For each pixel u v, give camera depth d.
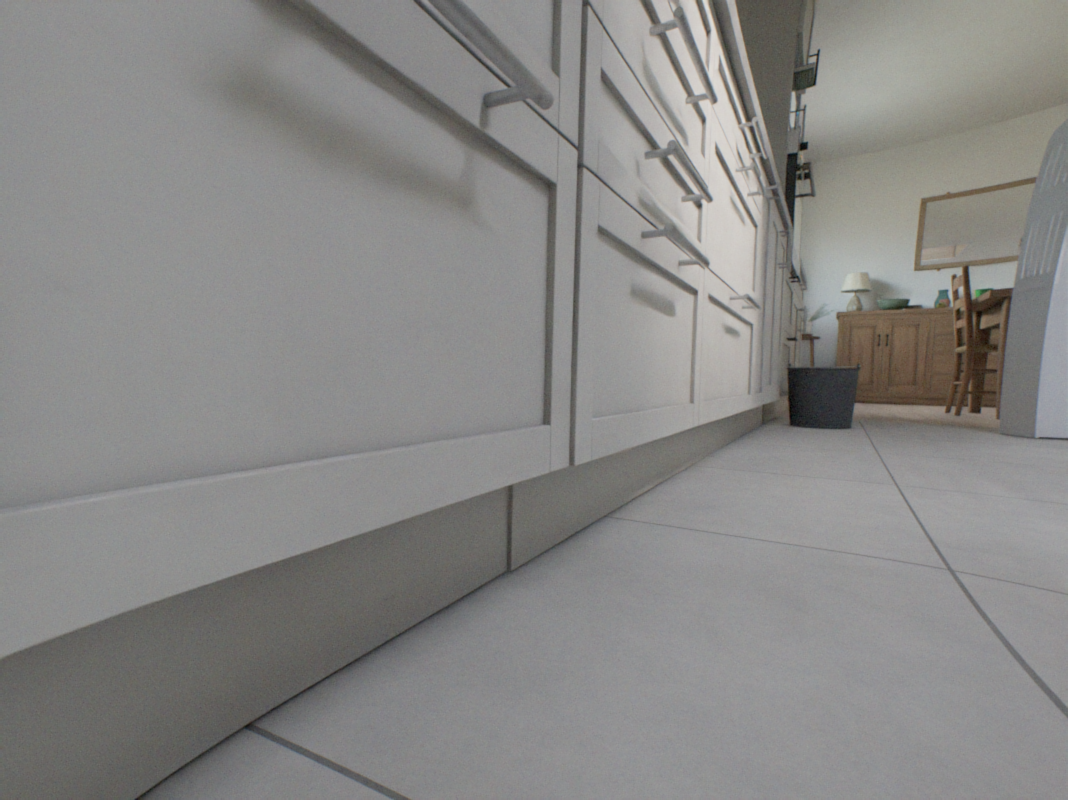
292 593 0.367
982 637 0.506
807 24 2.858
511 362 0.477
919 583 0.619
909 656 0.458
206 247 0.244
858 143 5.614
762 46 2.668
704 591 0.573
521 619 0.498
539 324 0.520
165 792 0.302
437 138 0.379
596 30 0.573
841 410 2.538
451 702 0.371
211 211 0.246
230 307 0.255
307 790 0.296
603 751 0.327
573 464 0.574
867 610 0.539
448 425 0.402
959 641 0.493
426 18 0.353
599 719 0.357
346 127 0.310
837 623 0.508
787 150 2.626
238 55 0.255
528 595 0.551
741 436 2.124
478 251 0.427
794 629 0.492
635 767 0.315
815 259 6.088
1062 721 0.410
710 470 1.324
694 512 0.907
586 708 0.368
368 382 0.331
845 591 0.585
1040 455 1.791
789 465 1.430
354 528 0.315
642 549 0.706
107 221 0.213
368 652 0.435
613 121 0.648
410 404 0.364
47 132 0.201
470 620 0.494
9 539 0.189
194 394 0.242
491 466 0.440
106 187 0.213
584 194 0.565
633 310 0.743
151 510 0.221
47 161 0.200
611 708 0.369
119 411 0.218
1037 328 2.343
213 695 0.324
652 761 0.320
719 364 1.309
